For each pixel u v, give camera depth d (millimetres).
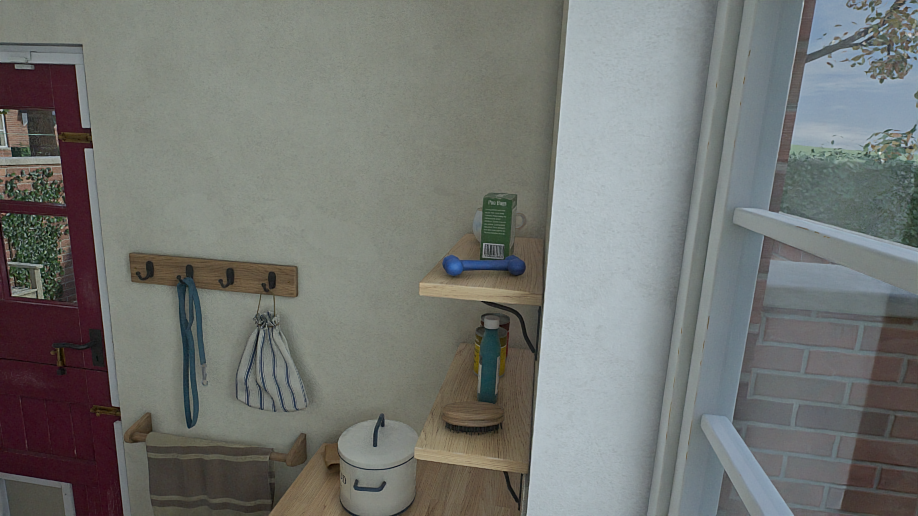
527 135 1304
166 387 1635
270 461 1558
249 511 1556
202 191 1478
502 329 1255
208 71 1403
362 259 1442
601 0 674
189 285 1490
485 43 1275
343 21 1319
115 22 1417
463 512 1305
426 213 1386
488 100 1301
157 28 1401
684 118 687
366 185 1397
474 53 1284
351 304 1475
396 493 1263
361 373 1515
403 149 1361
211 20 1373
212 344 1576
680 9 662
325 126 1382
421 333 1459
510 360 1334
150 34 1408
